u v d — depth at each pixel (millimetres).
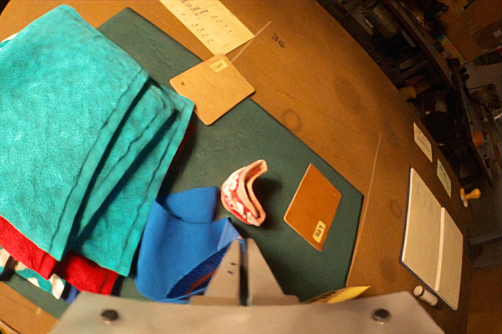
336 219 405
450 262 584
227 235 228
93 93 209
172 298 175
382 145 555
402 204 532
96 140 206
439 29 2610
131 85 239
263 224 332
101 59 225
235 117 360
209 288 117
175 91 322
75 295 192
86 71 210
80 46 213
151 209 247
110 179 215
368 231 441
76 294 195
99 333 68
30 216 154
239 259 149
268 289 118
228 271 132
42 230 158
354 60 617
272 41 461
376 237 449
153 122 254
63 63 197
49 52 189
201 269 178
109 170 215
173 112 287
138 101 245
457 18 2373
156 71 315
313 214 379
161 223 246
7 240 146
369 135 536
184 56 346
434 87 2559
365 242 429
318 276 353
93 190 202
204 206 286
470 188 3281
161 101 270
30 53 173
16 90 165
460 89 2101
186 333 75
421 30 1894
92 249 197
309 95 465
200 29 376
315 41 544
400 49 3001
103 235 209
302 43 512
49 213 168
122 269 214
